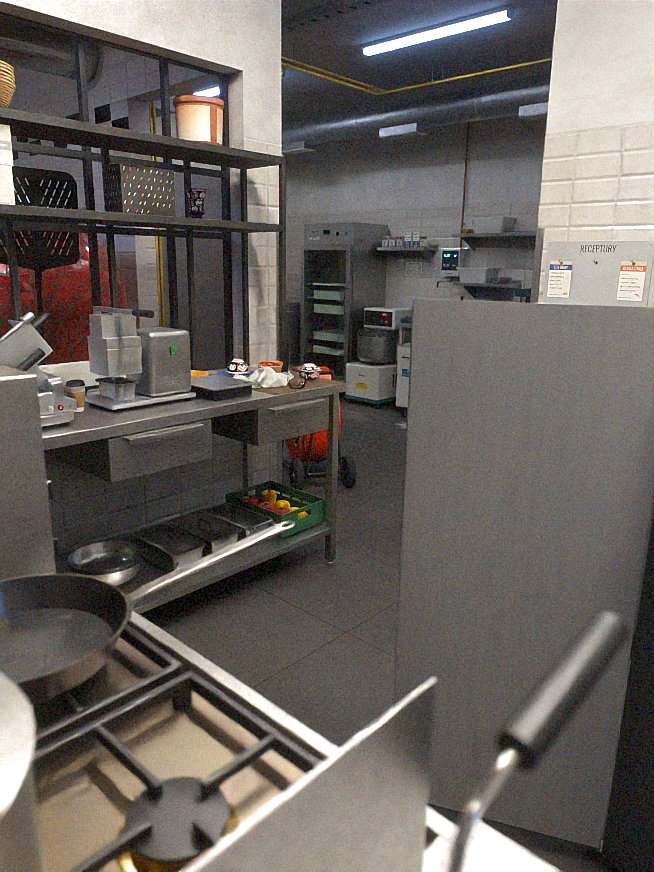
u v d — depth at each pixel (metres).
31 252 2.659
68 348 3.423
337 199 7.447
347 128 6.242
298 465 4.091
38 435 1.076
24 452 1.064
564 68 2.839
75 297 3.415
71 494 2.813
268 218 3.337
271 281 3.430
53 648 0.888
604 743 1.513
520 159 5.923
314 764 0.697
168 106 2.936
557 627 1.484
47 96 4.531
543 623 1.492
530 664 1.526
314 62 5.277
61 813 0.680
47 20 2.454
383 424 5.984
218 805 0.662
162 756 0.761
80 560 2.579
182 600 2.815
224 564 2.713
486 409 1.419
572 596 1.456
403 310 6.638
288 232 8.063
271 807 0.394
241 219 3.198
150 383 2.395
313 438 4.152
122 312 2.254
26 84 4.705
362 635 2.571
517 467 1.427
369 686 2.260
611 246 2.825
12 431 1.044
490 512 1.471
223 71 3.080
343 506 3.940
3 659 0.862
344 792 0.449
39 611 0.981
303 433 2.809
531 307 1.341
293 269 8.115
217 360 4.885
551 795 1.589
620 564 1.405
